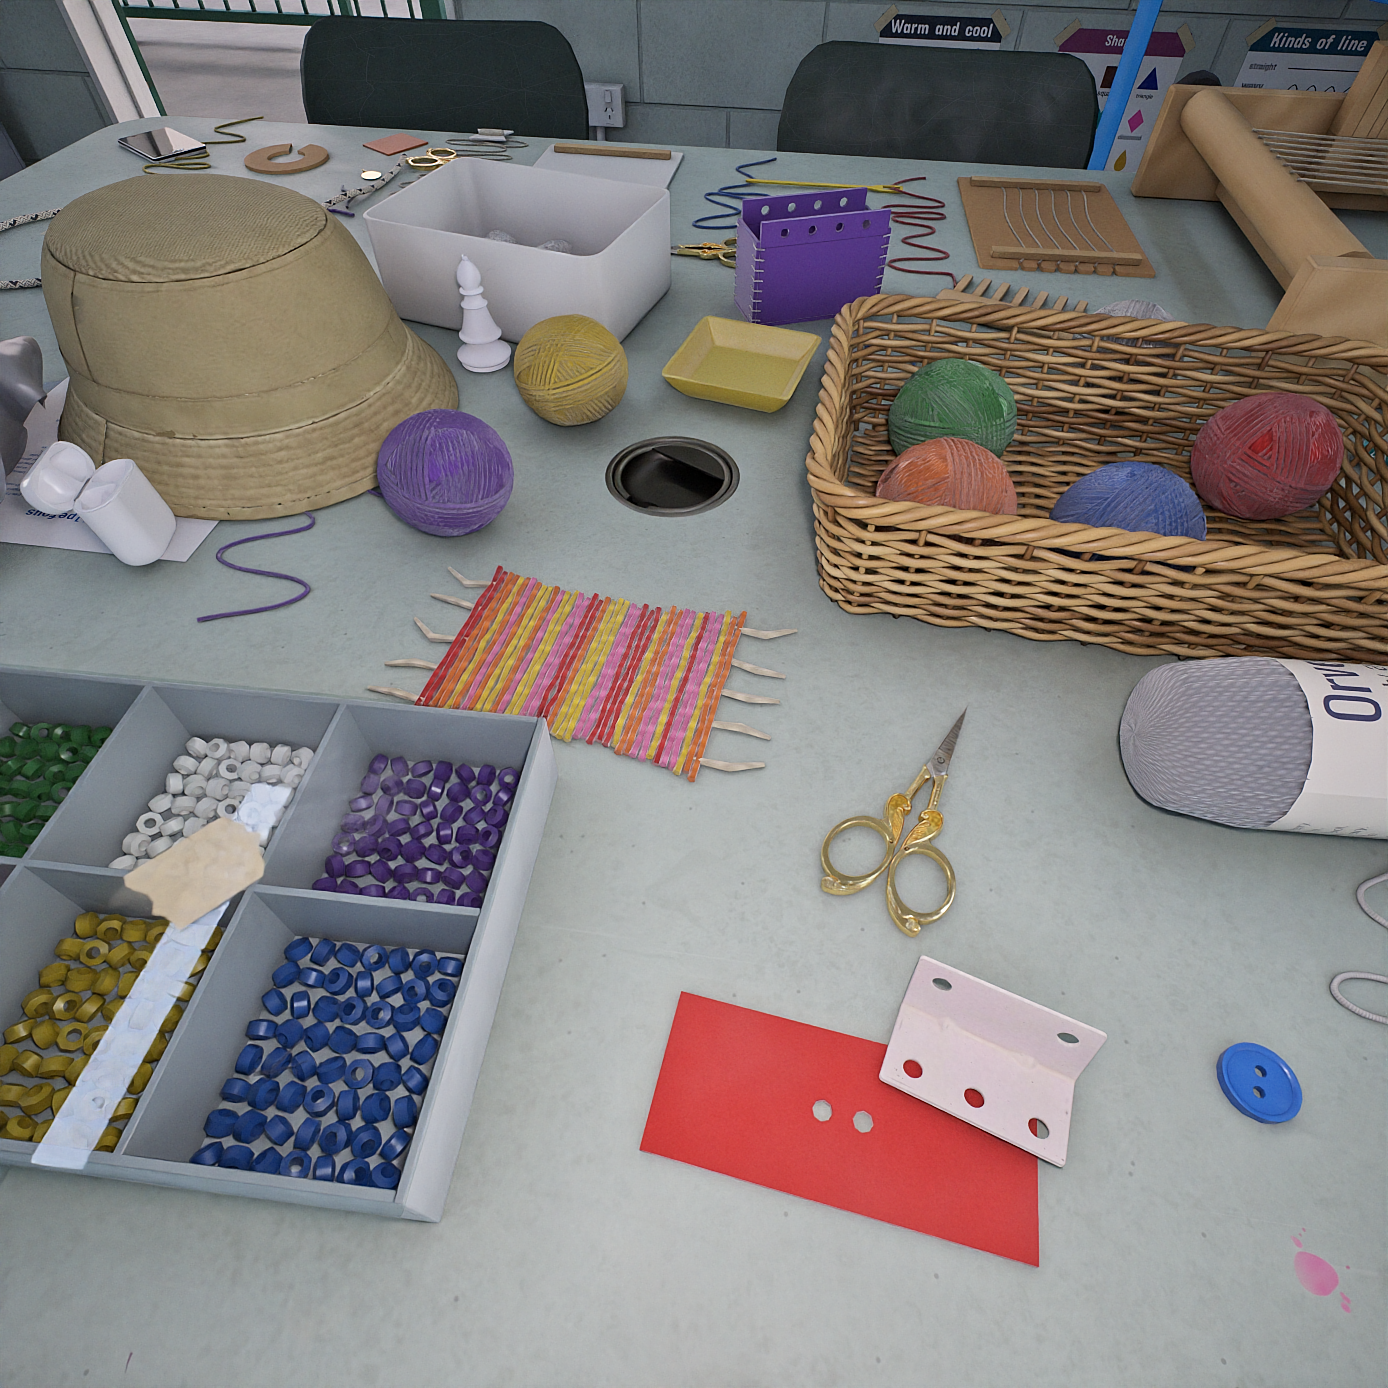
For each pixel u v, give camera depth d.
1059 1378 0.217
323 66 0.908
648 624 0.392
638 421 0.511
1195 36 1.616
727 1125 0.253
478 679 0.367
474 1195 0.243
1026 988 0.284
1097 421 0.475
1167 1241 0.237
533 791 0.300
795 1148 0.249
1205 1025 0.276
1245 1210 0.242
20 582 0.412
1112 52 1.653
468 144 0.837
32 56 1.948
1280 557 0.313
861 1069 0.263
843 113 0.865
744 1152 0.248
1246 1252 0.235
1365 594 0.324
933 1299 0.227
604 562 0.425
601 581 0.416
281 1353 0.219
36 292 0.618
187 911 0.253
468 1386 0.215
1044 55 0.813
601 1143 0.252
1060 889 0.308
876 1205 0.239
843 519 0.351
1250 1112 0.256
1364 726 0.279
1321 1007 0.280
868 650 0.386
